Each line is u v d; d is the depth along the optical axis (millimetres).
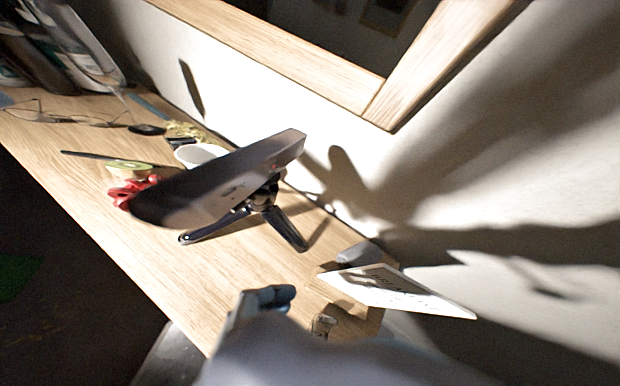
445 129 156
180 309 178
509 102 123
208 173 79
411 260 338
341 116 209
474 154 157
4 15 626
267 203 174
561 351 270
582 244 157
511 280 231
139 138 334
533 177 144
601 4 84
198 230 209
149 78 465
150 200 61
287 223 229
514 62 110
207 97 359
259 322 54
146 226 224
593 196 131
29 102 303
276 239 278
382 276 143
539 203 154
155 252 206
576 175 129
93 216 211
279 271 242
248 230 272
